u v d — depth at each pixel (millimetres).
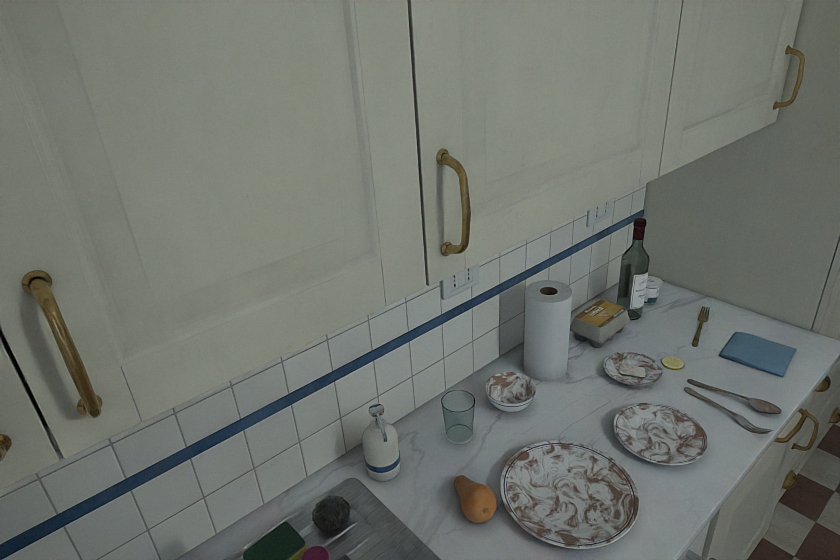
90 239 485
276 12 521
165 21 464
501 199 829
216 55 498
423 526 1070
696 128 1153
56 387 498
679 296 1748
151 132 484
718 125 1216
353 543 1051
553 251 1539
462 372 1441
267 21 518
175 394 576
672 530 1030
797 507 2110
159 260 523
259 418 1057
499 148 781
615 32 871
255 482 1106
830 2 1270
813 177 1414
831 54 1301
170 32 469
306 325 657
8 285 449
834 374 1947
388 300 732
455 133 716
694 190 1656
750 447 1193
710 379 1394
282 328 636
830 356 1444
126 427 552
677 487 1113
